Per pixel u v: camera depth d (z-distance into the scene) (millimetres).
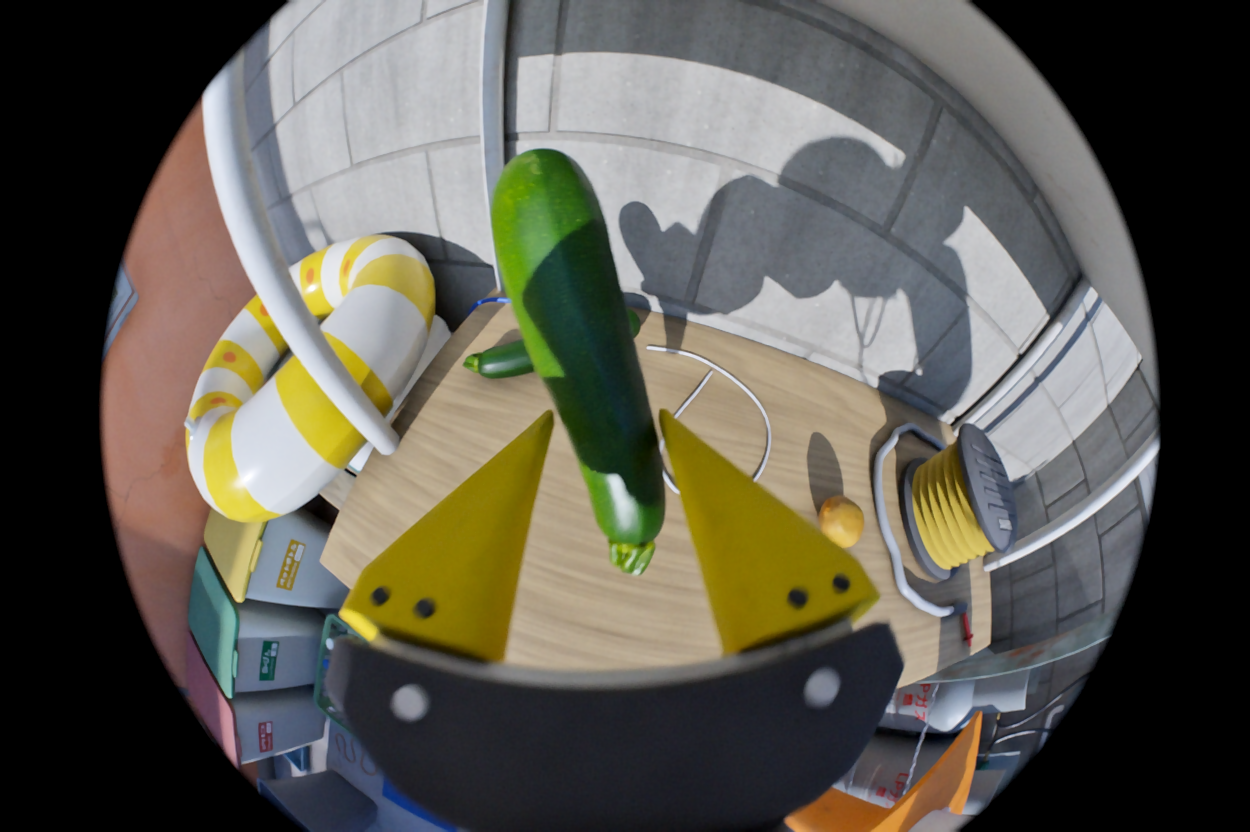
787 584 51
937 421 394
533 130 241
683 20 118
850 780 282
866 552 246
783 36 106
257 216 52
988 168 90
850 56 94
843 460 313
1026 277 139
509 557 64
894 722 348
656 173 268
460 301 480
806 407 353
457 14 94
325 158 225
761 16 94
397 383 260
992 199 114
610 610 204
